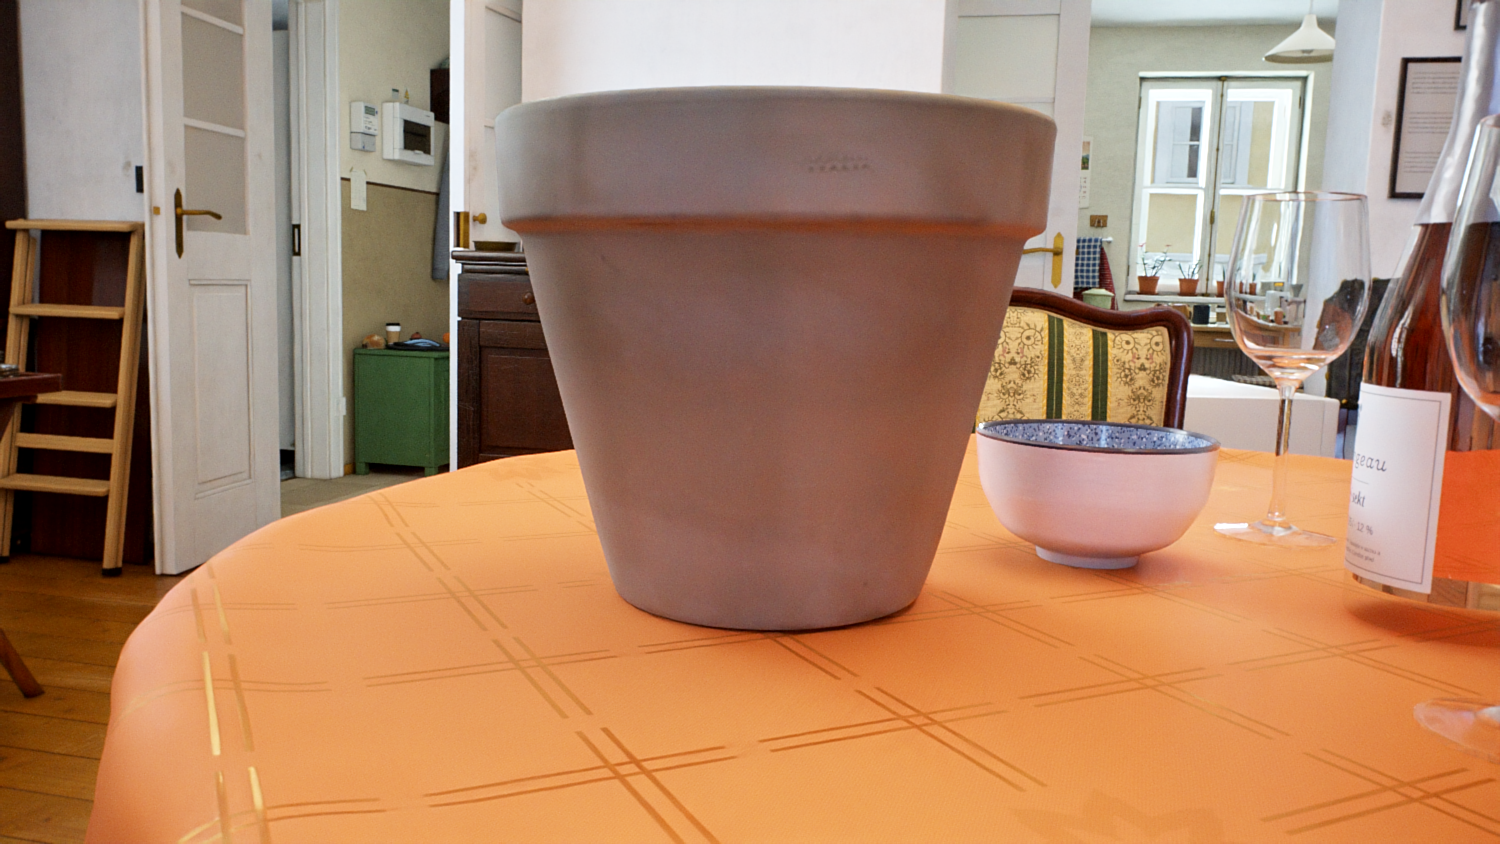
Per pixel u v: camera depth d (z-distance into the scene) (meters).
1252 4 6.331
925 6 2.974
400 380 5.144
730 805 0.331
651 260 0.443
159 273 3.346
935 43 2.979
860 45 3.020
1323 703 0.431
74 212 3.604
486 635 0.479
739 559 0.479
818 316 0.440
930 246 0.446
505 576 0.573
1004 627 0.514
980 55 4.267
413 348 5.148
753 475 0.464
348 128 5.118
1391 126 2.768
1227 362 6.943
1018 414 1.520
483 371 2.896
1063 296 1.543
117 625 2.974
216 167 3.581
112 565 3.423
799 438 0.458
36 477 3.515
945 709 0.412
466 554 0.615
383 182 5.417
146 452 3.543
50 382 2.374
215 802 0.316
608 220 0.439
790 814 0.327
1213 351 6.948
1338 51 3.125
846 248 0.433
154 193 3.320
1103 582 0.600
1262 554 0.677
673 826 0.317
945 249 0.450
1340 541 0.721
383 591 0.539
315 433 5.107
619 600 0.537
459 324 2.888
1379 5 2.763
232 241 3.652
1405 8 2.734
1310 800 0.347
